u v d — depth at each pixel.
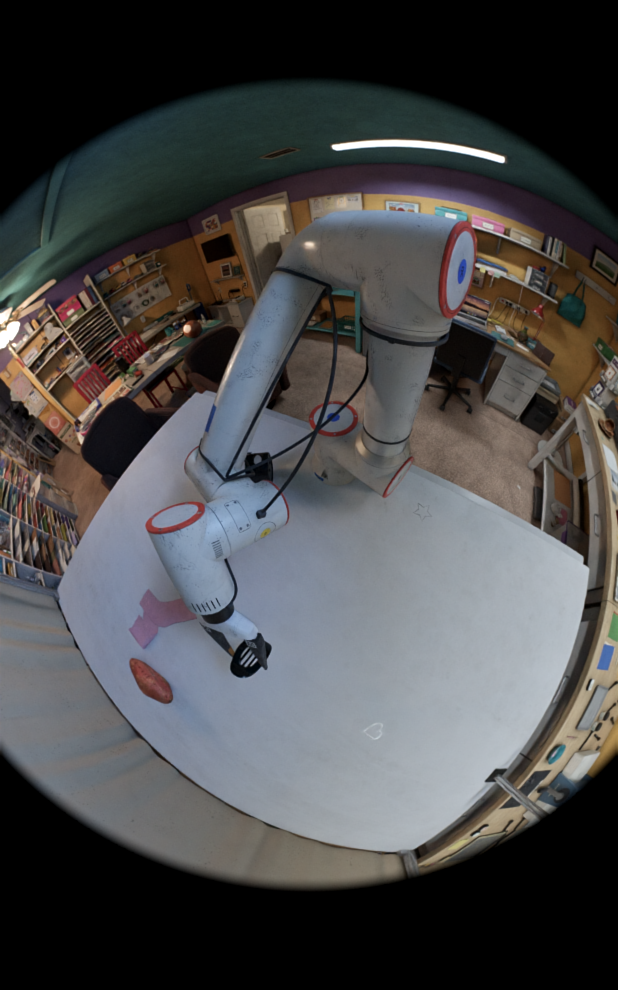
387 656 0.443
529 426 1.667
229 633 0.300
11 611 0.269
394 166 0.557
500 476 1.506
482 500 0.594
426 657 0.422
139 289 2.068
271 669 0.459
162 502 0.740
